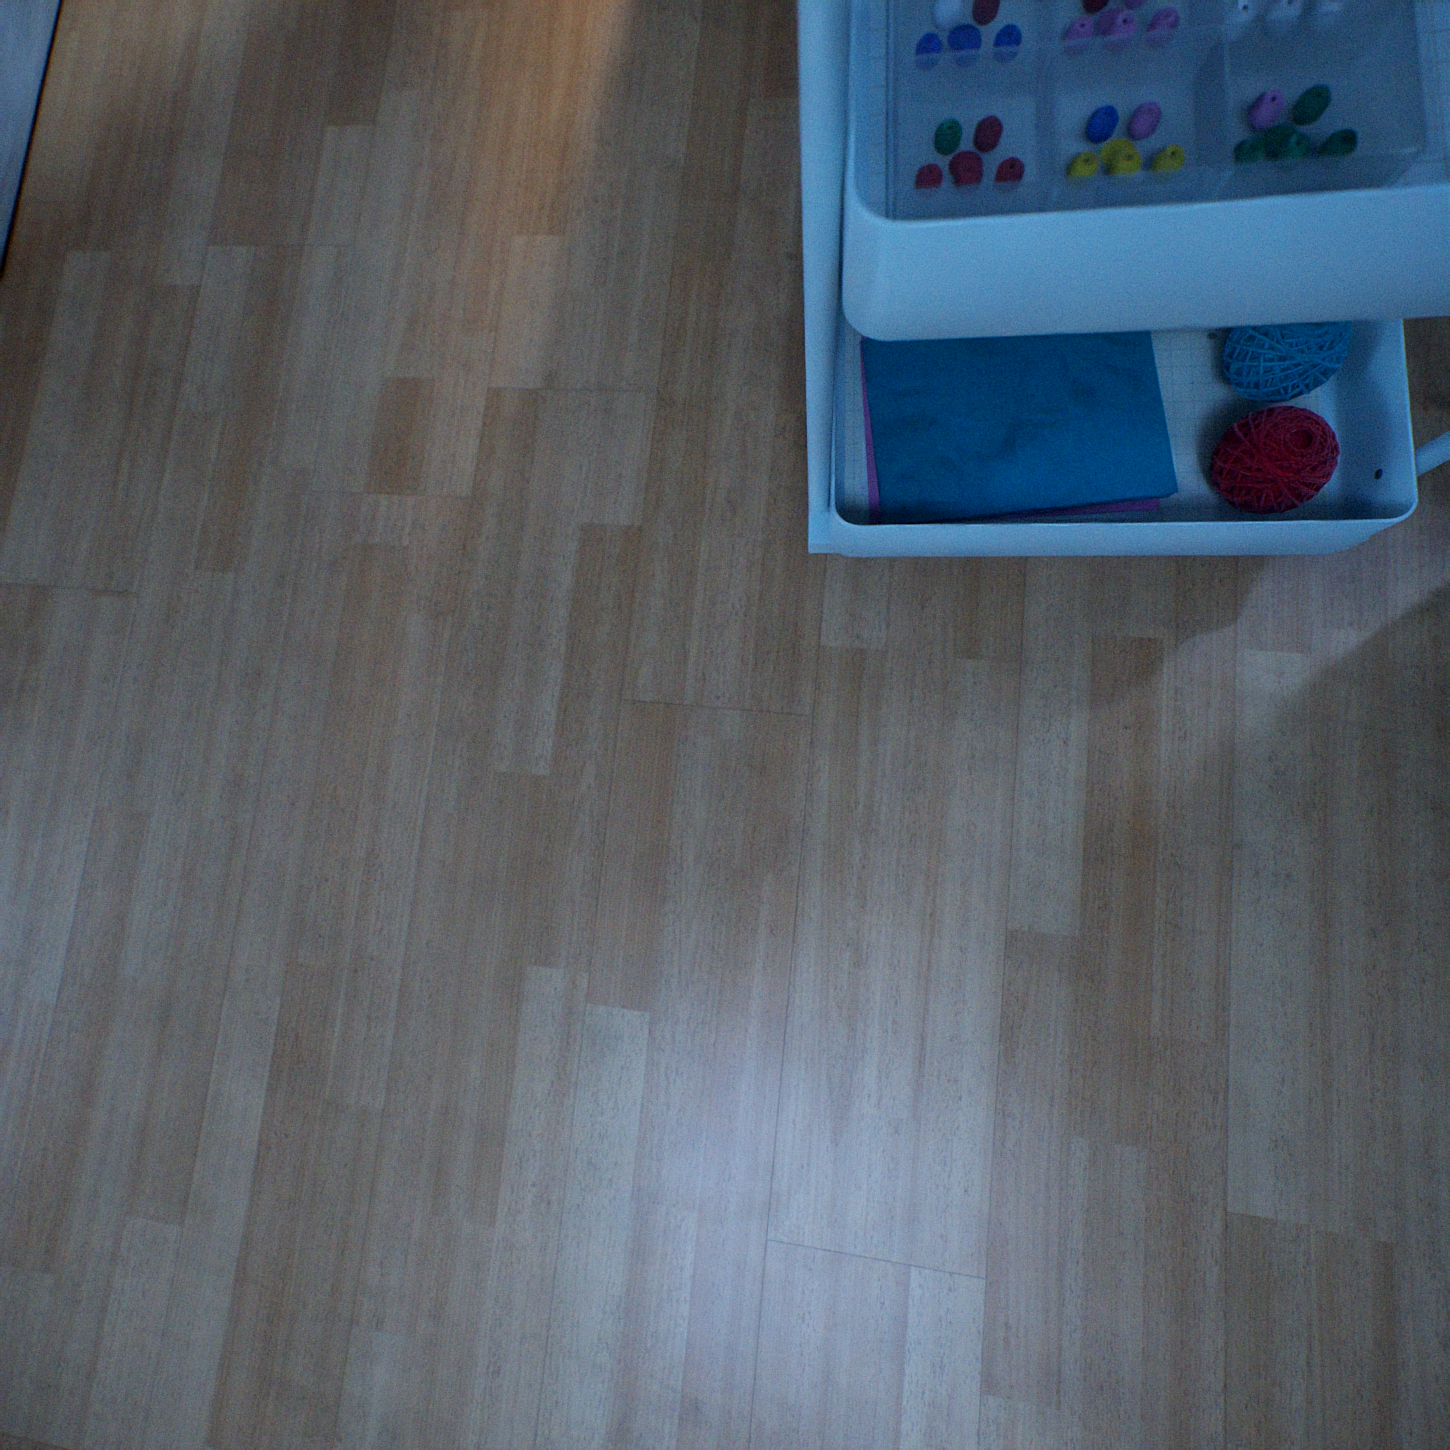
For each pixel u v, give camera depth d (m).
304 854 0.779
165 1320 0.734
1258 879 0.663
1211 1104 0.644
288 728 0.800
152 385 0.880
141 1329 0.736
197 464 0.858
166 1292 0.737
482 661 0.782
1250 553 0.604
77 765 0.826
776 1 0.842
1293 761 0.672
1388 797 0.658
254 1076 0.755
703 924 0.719
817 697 0.733
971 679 0.717
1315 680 0.678
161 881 0.795
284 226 0.886
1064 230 0.275
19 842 0.823
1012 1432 0.631
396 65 0.896
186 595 0.837
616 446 0.794
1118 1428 0.622
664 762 0.744
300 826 0.783
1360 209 0.263
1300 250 0.282
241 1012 0.765
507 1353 0.690
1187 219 0.269
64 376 0.897
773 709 0.737
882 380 0.648
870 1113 0.678
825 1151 0.678
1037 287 0.306
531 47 0.875
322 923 0.767
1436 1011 0.633
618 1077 0.710
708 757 0.739
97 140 0.938
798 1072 0.690
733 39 0.842
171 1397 0.723
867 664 0.731
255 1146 0.745
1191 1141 0.643
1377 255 0.283
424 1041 0.737
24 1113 0.780
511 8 0.886
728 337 0.795
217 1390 0.719
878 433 0.642
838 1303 0.661
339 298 0.863
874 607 0.738
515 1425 0.681
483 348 0.830
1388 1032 0.635
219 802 0.799
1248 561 0.699
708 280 0.807
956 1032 0.678
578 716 0.761
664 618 0.763
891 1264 0.659
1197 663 0.693
